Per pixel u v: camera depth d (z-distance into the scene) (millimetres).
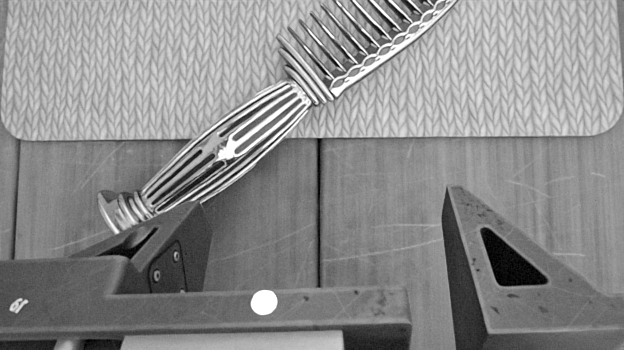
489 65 190
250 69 198
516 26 191
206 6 202
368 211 191
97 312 80
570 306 95
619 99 185
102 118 201
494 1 192
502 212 187
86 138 201
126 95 201
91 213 200
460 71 191
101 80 203
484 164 189
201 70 199
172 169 173
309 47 197
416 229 189
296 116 180
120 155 201
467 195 122
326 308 76
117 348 86
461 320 118
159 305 80
